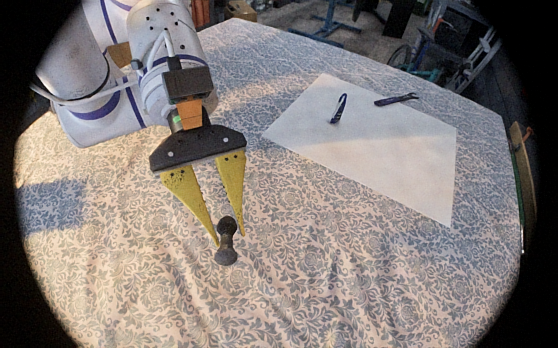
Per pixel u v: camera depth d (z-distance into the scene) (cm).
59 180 39.5
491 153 54.8
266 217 38.8
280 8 364.9
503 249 37.8
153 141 47.4
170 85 19.0
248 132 51.3
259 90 61.8
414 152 51.5
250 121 53.6
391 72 75.9
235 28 88.4
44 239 32.3
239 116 54.4
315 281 33.1
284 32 89.1
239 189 29.2
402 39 329.5
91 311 27.4
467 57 201.5
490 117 66.2
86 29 20.7
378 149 51.0
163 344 26.4
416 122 58.8
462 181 47.6
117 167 42.6
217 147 28.7
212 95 29.7
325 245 36.6
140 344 26.0
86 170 41.5
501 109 124.9
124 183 40.5
